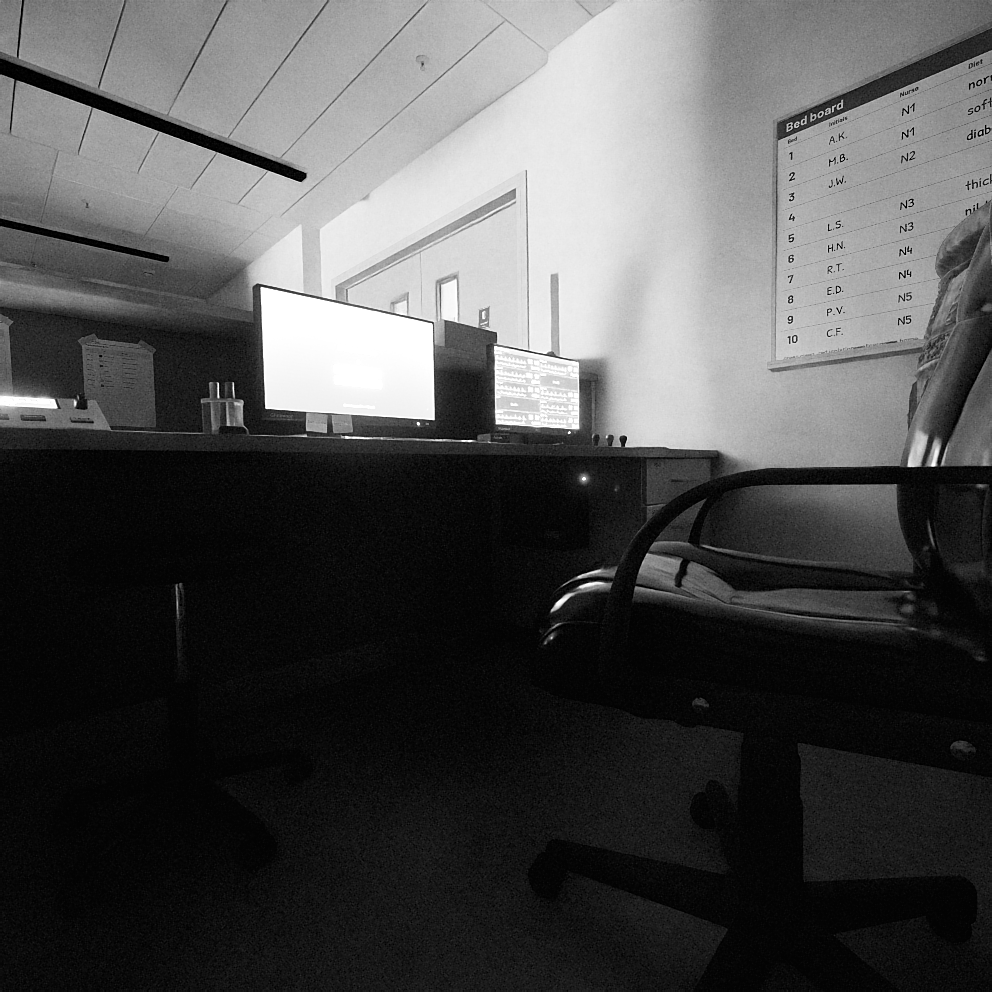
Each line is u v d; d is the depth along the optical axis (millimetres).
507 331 2969
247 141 3139
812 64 1742
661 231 2144
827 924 730
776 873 701
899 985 722
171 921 846
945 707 442
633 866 814
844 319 1699
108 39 2393
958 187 1491
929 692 447
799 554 1836
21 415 968
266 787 1205
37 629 1278
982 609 607
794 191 1784
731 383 1974
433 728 1470
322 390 1485
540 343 2690
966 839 1001
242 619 1594
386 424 1626
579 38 2381
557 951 782
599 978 739
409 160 3357
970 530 594
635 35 2186
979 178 1459
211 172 3453
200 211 3959
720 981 624
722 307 1985
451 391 2103
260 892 902
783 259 1817
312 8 2251
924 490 741
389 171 3476
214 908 870
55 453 805
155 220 4086
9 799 1176
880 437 1657
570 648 585
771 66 1829
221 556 964
